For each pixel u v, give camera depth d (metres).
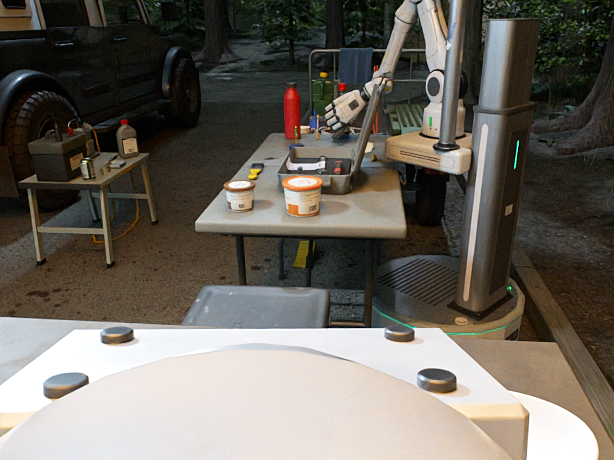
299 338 0.102
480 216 1.773
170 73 5.894
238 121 6.862
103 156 3.258
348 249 3.098
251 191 1.534
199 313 1.311
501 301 1.989
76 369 0.083
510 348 0.566
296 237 1.578
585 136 5.092
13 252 3.089
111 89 4.725
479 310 1.899
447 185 4.237
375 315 2.019
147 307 2.490
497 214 1.770
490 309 1.938
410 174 3.244
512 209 1.836
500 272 1.912
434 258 2.364
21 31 3.530
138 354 0.091
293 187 1.461
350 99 2.191
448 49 1.620
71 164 2.769
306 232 1.460
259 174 1.906
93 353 0.091
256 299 1.374
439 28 1.815
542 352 0.559
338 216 1.503
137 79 5.222
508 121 1.646
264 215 1.515
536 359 0.548
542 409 0.414
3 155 3.189
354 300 2.544
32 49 3.609
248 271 2.841
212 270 2.855
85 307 2.500
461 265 1.887
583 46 7.818
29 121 3.365
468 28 8.183
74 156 2.795
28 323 0.620
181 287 2.674
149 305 2.513
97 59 4.466
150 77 5.531
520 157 1.768
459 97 1.852
